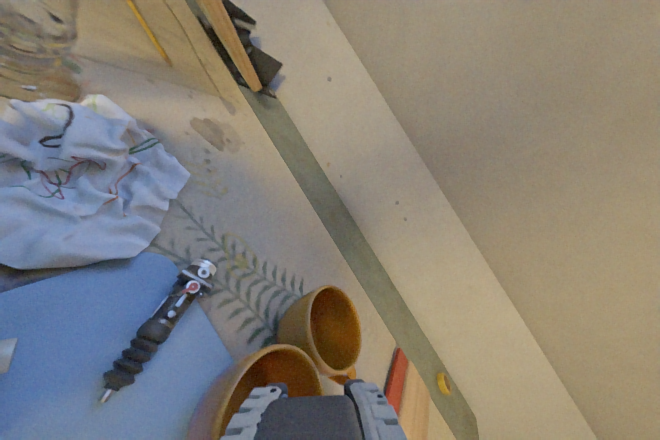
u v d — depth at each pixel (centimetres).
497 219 41.3
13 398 11.8
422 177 49.8
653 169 23.7
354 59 49.5
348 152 56.1
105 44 26.4
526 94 29.1
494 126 34.0
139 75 28.1
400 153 50.5
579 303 36.9
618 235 28.7
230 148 34.5
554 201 32.5
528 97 29.1
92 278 16.1
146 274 18.6
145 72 28.9
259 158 39.0
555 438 52.0
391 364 39.6
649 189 24.6
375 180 54.9
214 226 26.0
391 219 55.7
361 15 43.1
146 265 18.9
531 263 40.2
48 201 15.8
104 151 17.9
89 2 27.6
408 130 47.8
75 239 16.3
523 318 48.0
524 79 28.5
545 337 45.8
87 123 16.8
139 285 18.0
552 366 48.1
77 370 13.7
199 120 32.3
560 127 28.0
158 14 36.6
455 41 32.6
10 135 14.3
